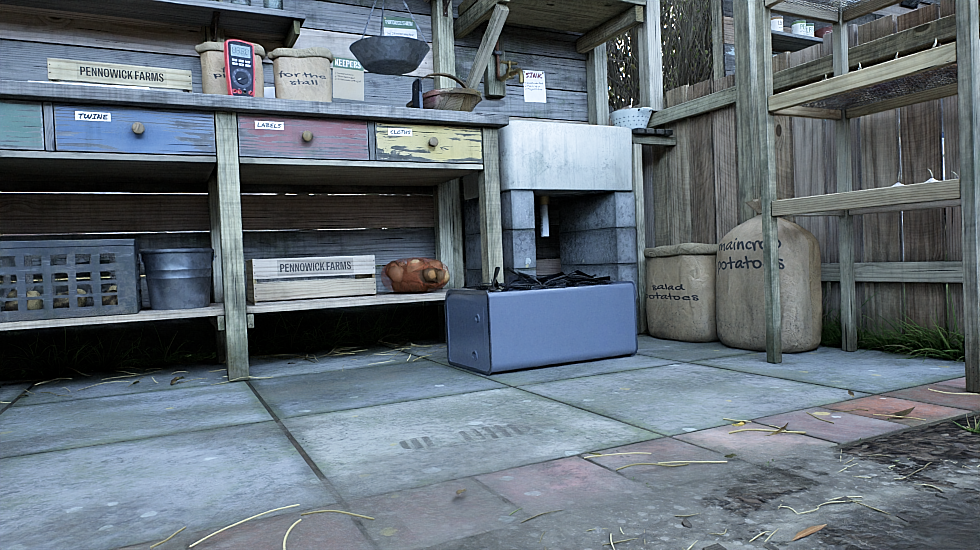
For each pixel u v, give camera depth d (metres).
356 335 2.776
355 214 2.774
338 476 1.056
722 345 2.337
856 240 2.137
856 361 1.897
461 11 2.865
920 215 1.954
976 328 1.433
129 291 1.924
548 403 1.521
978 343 1.431
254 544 0.807
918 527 0.780
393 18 2.846
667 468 1.026
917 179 1.956
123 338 2.394
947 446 1.085
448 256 2.805
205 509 0.936
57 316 1.846
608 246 2.742
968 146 1.430
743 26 2.407
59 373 2.214
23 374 2.297
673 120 2.815
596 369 1.952
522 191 2.498
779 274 2.063
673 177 2.881
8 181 2.241
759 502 0.879
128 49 2.401
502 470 1.046
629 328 2.135
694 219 2.780
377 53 2.252
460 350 2.080
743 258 2.169
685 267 2.421
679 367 1.928
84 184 2.339
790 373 1.758
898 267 1.982
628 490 0.933
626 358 2.135
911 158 1.969
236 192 2.002
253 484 1.036
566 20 3.009
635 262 2.733
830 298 2.247
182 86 2.176
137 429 1.436
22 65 2.258
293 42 2.505
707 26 5.632
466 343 2.039
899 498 0.871
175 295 2.064
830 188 2.211
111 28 2.376
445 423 1.373
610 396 1.571
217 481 1.058
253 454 1.205
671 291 2.492
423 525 0.840
